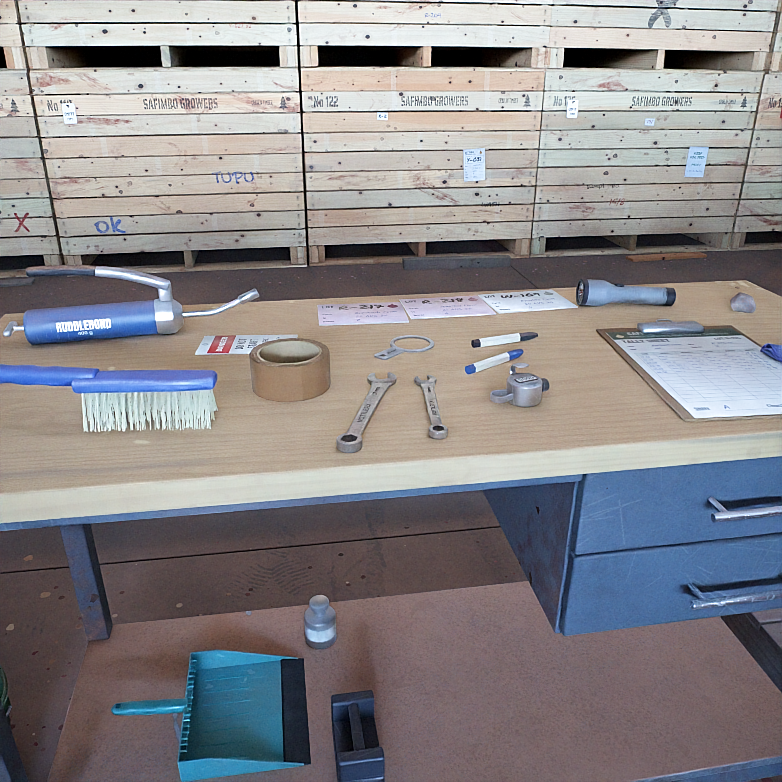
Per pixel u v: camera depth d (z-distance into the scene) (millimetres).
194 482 732
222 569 1987
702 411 864
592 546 913
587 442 804
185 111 4389
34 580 1938
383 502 2293
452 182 4852
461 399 905
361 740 1138
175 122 4407
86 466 753
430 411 860
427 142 4713
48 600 1866
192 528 2161
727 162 5116
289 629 1488
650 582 957
